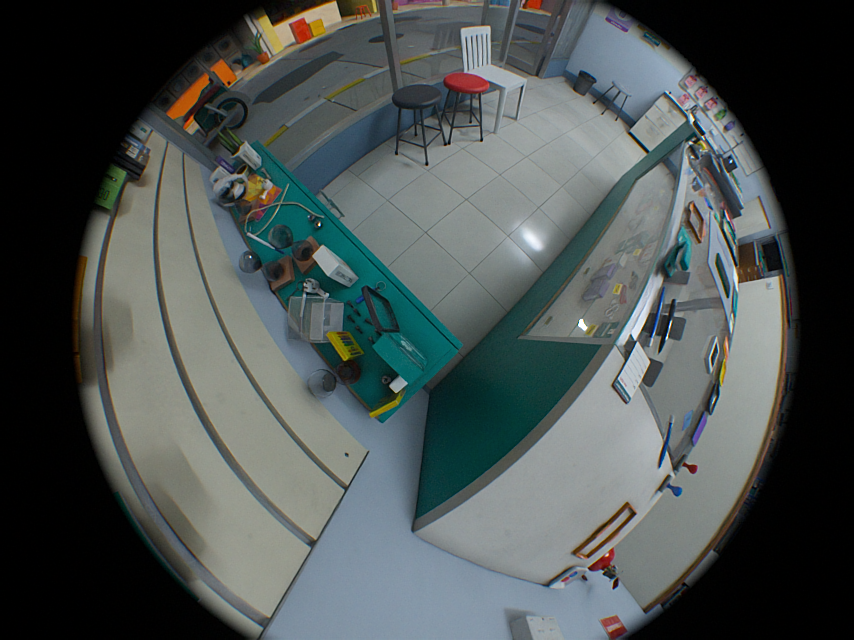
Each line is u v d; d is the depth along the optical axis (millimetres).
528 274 1199
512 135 1249
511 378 459
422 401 864
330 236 475
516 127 1255
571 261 776
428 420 686
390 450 397
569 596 180
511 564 219
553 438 231
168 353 109
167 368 101
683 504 351
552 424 234
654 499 220
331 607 63
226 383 172
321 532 130
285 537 98
